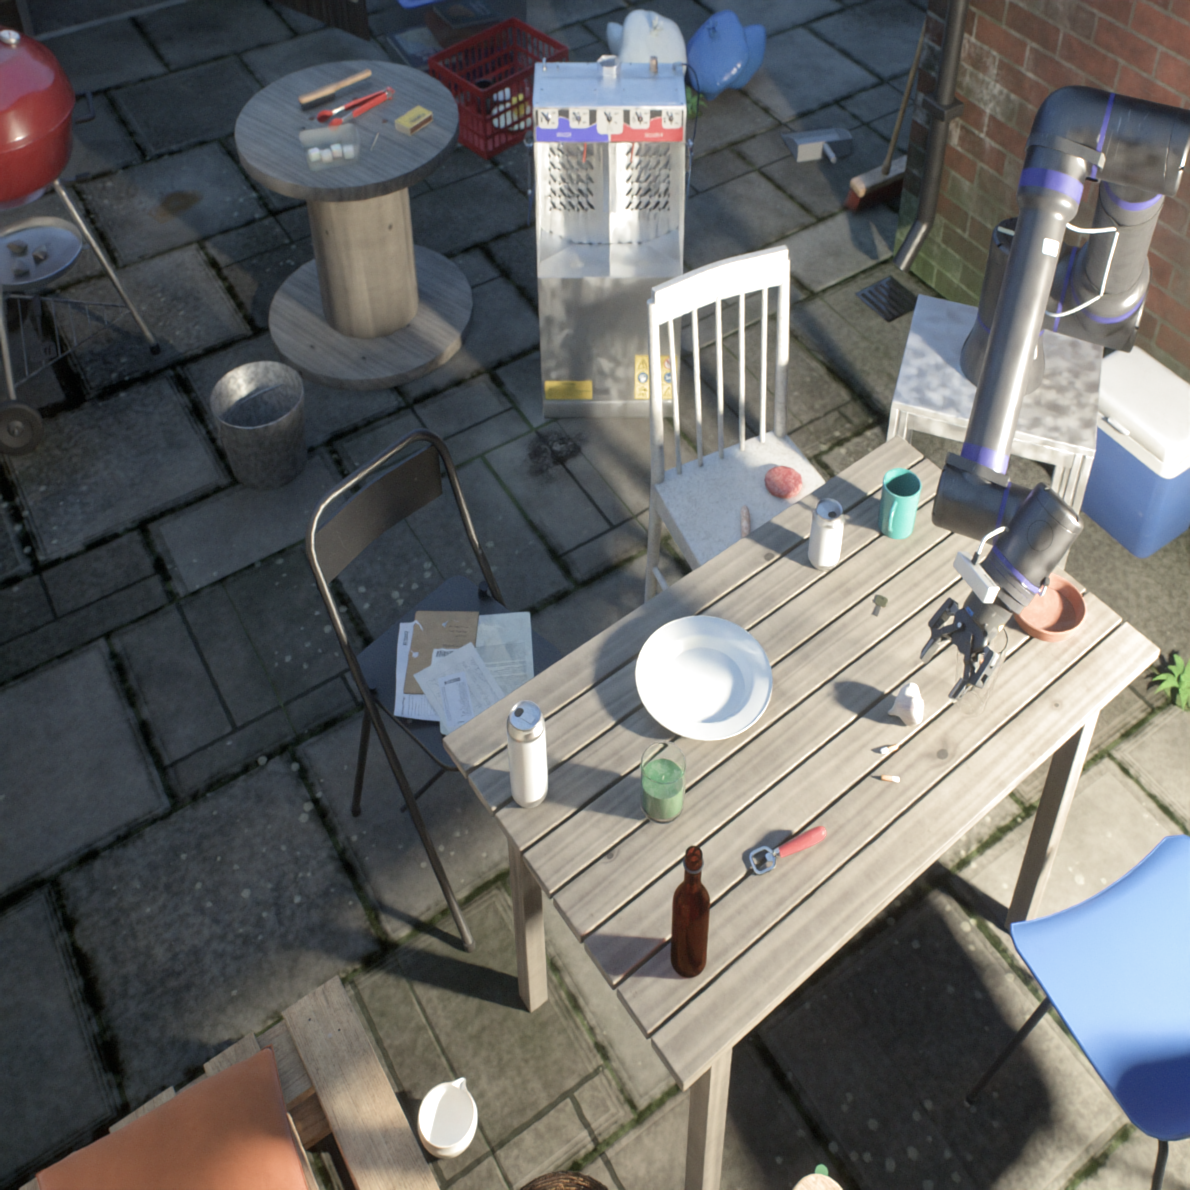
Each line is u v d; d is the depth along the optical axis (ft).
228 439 12.294
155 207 15.956
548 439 13.197
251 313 14.543
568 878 6.948
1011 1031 9.087
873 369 14.061
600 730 7.598
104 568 11.895
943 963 9.418
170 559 11.985
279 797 10.270
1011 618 8.242
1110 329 9.007
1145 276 8.745
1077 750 8.341
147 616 11.532
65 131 12.103
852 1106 8.714
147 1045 8.911
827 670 7.931
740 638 7.990
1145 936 7.825
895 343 14.381
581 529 12.343
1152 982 7.642
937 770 7.449
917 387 9.703
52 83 11.871
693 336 10.024
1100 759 10.667
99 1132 8.527
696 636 8.014
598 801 7.268
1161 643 11.504
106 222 15.713
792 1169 8.434
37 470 12.757
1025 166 7.462
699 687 7.802
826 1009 9.167
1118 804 10.367
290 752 10.577
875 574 8.480
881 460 9.230
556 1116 8.633
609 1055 8.917
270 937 9.463
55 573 11.843
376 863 9.886
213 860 9.882
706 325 14.547
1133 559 12.195
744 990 6.530
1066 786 8.543
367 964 9.348
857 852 7.119
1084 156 7.275
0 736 10.620
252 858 9.898
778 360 10.487
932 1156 8.507
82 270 15.033
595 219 12.956
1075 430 9.398
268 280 14.975
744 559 8.552
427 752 8.641
